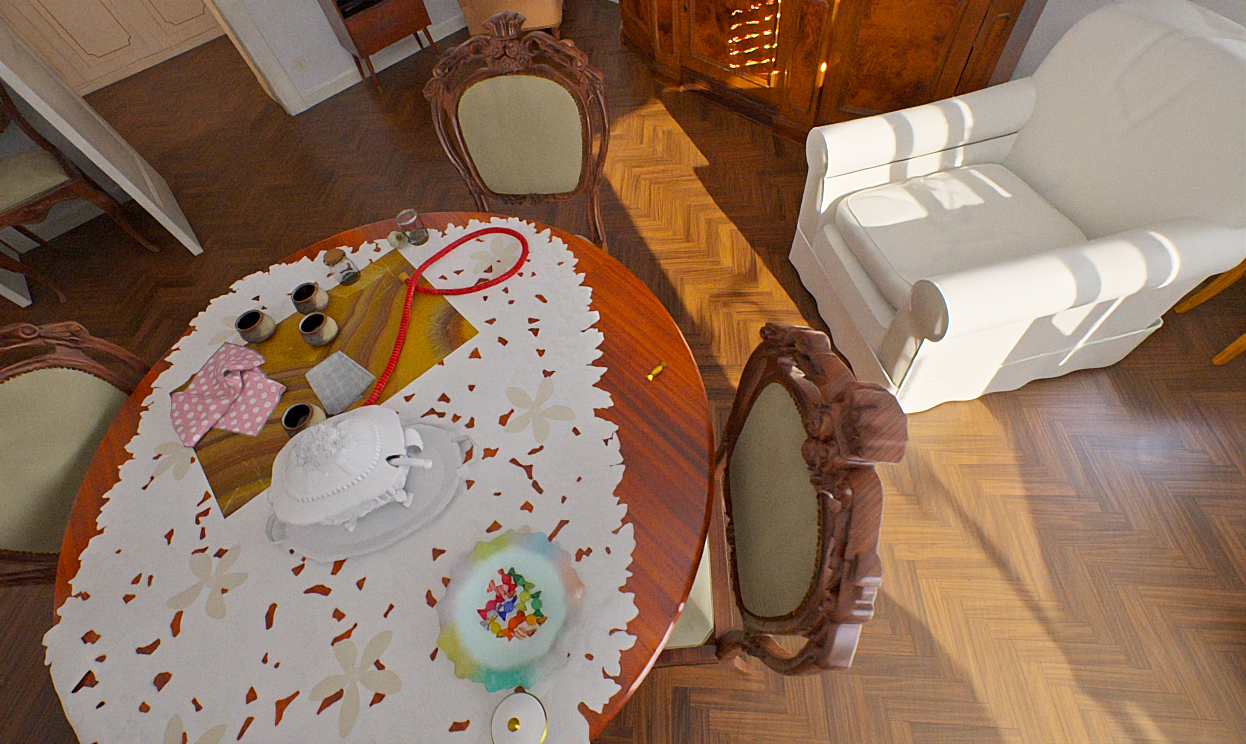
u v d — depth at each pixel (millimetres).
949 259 1601
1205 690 1338
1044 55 2170
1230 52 1312
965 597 1507
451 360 1197
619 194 2630
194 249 2771
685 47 2861
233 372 1232
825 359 799
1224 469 1606
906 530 1623
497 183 1746
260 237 2819
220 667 903
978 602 1496
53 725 1635
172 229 2658
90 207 3085
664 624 854
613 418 1067
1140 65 1461
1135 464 1643
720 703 1445
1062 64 1650
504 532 968
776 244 2321
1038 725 1338
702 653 1119
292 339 1293
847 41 2217
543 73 1516
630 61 3306
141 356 2449
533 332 1211
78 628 970
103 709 890
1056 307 1373
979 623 1469
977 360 1621
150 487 1117
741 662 1362
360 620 915
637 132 2891
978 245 1619
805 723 1397
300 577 970
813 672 736
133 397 1261
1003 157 1865
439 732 811
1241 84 1283
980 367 1661
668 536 928
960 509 1636
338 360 1222
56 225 3036
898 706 1392
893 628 1488
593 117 3022
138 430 1204
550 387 1124
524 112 1576
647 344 1153
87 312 2666
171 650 929
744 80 2706
